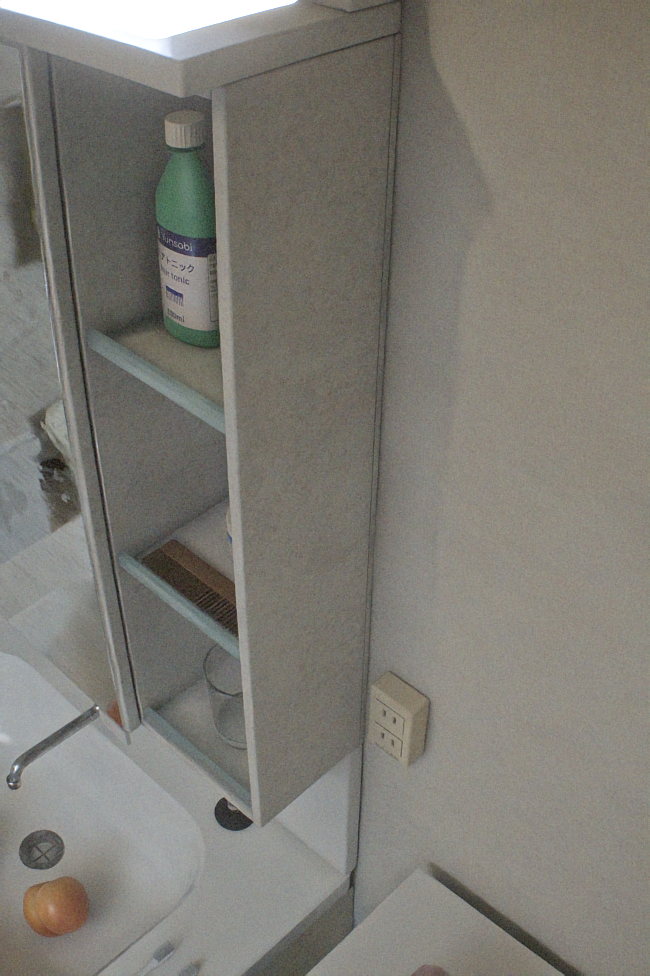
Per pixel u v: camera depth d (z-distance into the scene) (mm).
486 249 720
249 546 821
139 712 1137
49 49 623
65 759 1525
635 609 789
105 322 841
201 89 571
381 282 792
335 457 854
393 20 658
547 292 703
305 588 913
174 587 976
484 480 833
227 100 589
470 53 647
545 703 915
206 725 1144
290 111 632
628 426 712
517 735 965
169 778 1406
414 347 814
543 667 894
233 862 1319
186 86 561
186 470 1007
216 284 806
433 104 687
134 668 1088
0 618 1595
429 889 1150
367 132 695
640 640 801
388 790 1178
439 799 1113
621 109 597
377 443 892
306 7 634
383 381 857
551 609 853
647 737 848
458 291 756
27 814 1502
